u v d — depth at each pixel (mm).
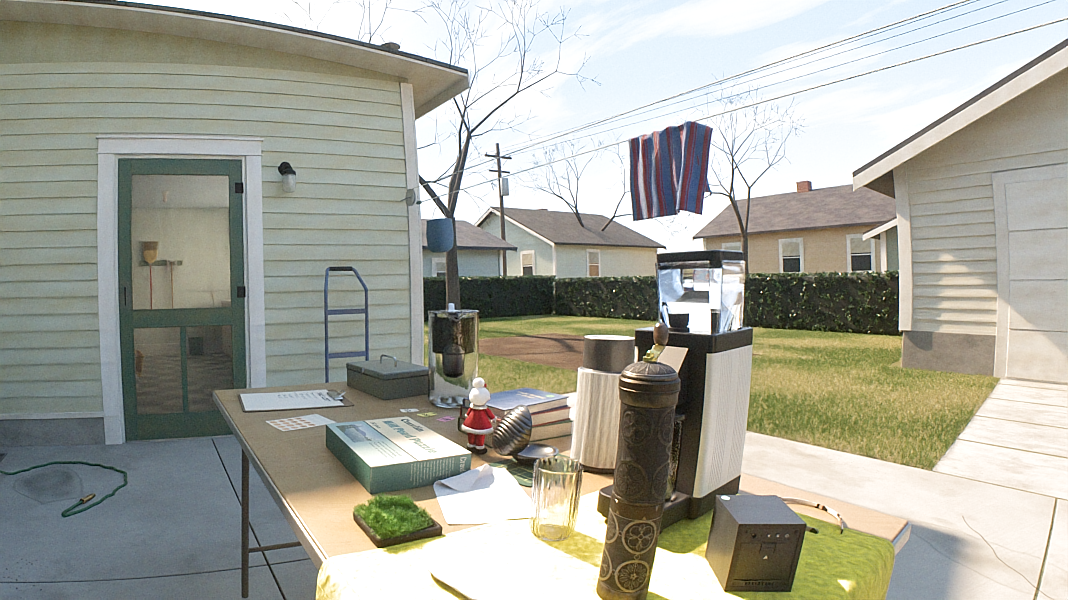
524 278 13990
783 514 360
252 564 1788
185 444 3346
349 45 3420
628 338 784
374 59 3582
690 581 404
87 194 3290
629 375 412
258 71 3557
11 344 3180
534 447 875
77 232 3286
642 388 396
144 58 3377
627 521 400
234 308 3539
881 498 1353
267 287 3575
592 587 439
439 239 3200
